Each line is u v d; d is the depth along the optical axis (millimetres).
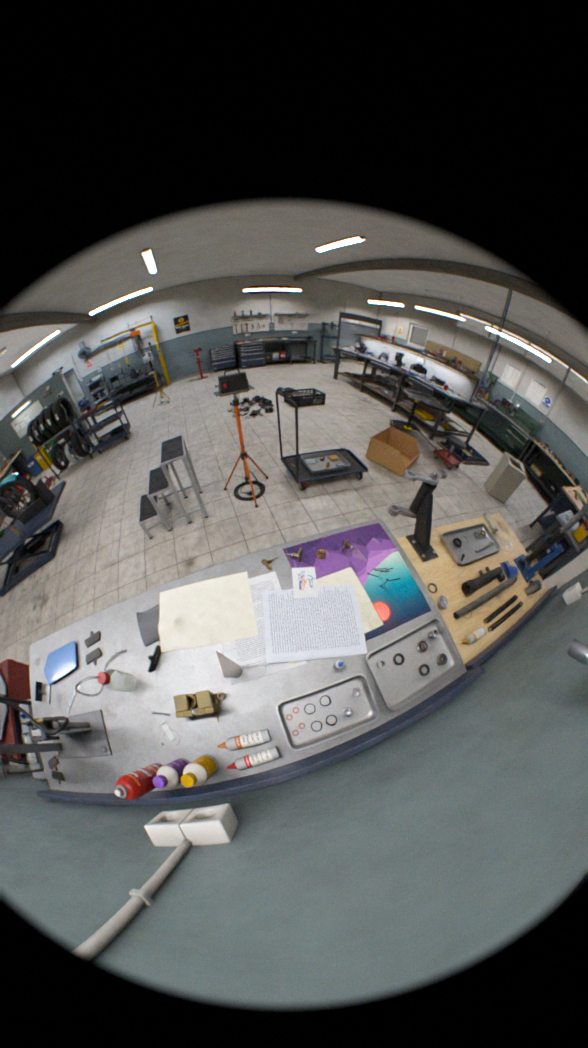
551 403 1230
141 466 2433
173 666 614
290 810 312
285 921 67
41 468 2974
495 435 3050
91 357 2352
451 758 258
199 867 164
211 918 68
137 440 2806
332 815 256
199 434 2666
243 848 212
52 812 258
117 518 2059
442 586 814
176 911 70
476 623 751
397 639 607
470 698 446
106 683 474
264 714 567
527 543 1953
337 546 759
